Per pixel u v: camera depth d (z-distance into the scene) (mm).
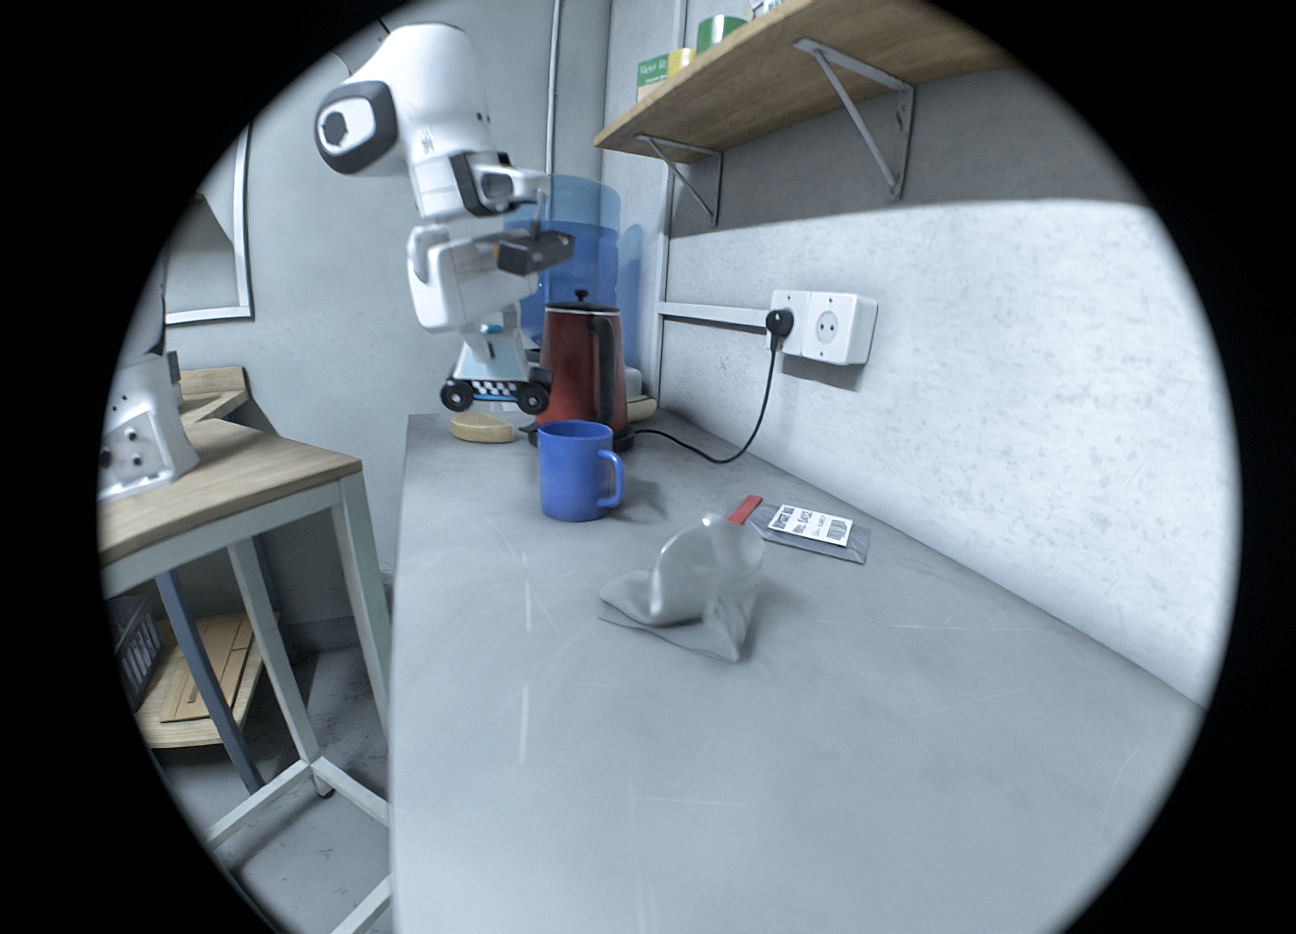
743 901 202
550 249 471
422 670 318
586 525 543
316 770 1030
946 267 500
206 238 1031
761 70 506
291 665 1485
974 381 491
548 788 248
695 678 334
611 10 1208
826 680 341
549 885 202
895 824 239
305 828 1013
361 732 1297
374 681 734
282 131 1013
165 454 498
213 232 1034
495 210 472
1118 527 381
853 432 653
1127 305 350
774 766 272
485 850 213
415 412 1438
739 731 294
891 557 527
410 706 288
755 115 648
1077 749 285
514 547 484
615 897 200
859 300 571
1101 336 375
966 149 453
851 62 452
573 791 248
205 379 1143
